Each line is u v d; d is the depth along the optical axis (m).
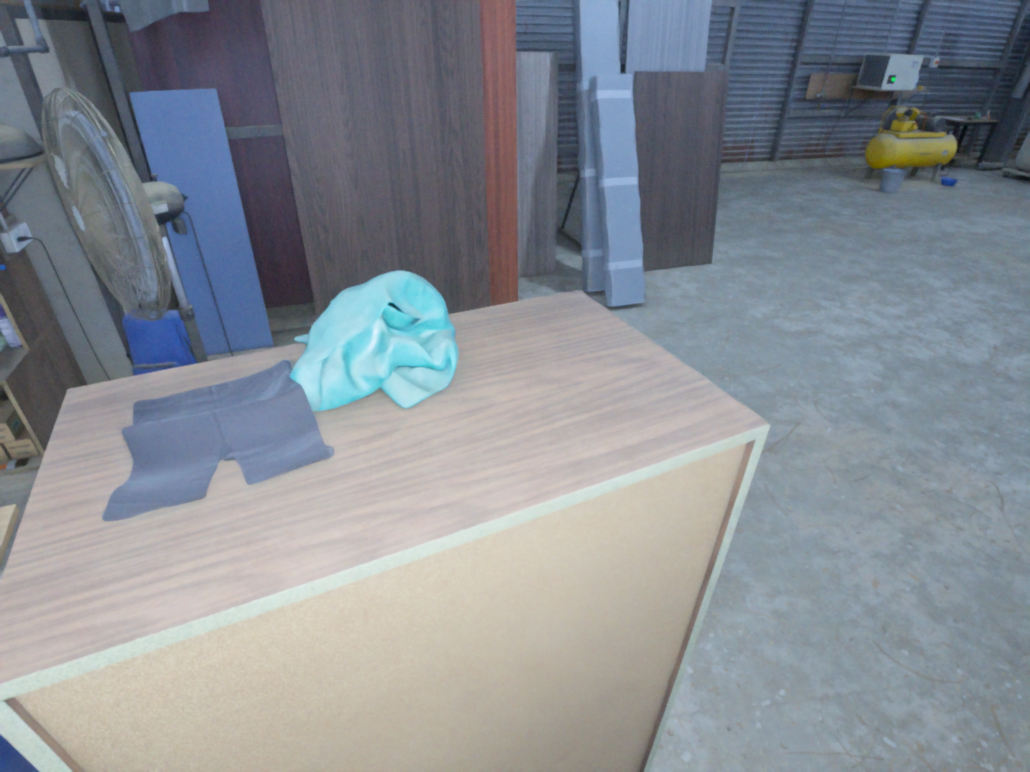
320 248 3.117
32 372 2.385
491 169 3.261
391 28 2.758
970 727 1.525
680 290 4.161
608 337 0.857
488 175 3.272
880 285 4.306
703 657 1.717
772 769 1.445
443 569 0.559
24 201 2.428
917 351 3.404
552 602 0.682
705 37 3.926
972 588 1.926
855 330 3.637
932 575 1.976
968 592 1.912
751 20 6.758
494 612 0.638
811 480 2.406
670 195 4.299
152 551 0.498
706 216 4.469
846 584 1.946
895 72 7.136
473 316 0.914
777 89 7.385
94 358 2.882
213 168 2.870
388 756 0.701
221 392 0.712
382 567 0.502
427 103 2.964
